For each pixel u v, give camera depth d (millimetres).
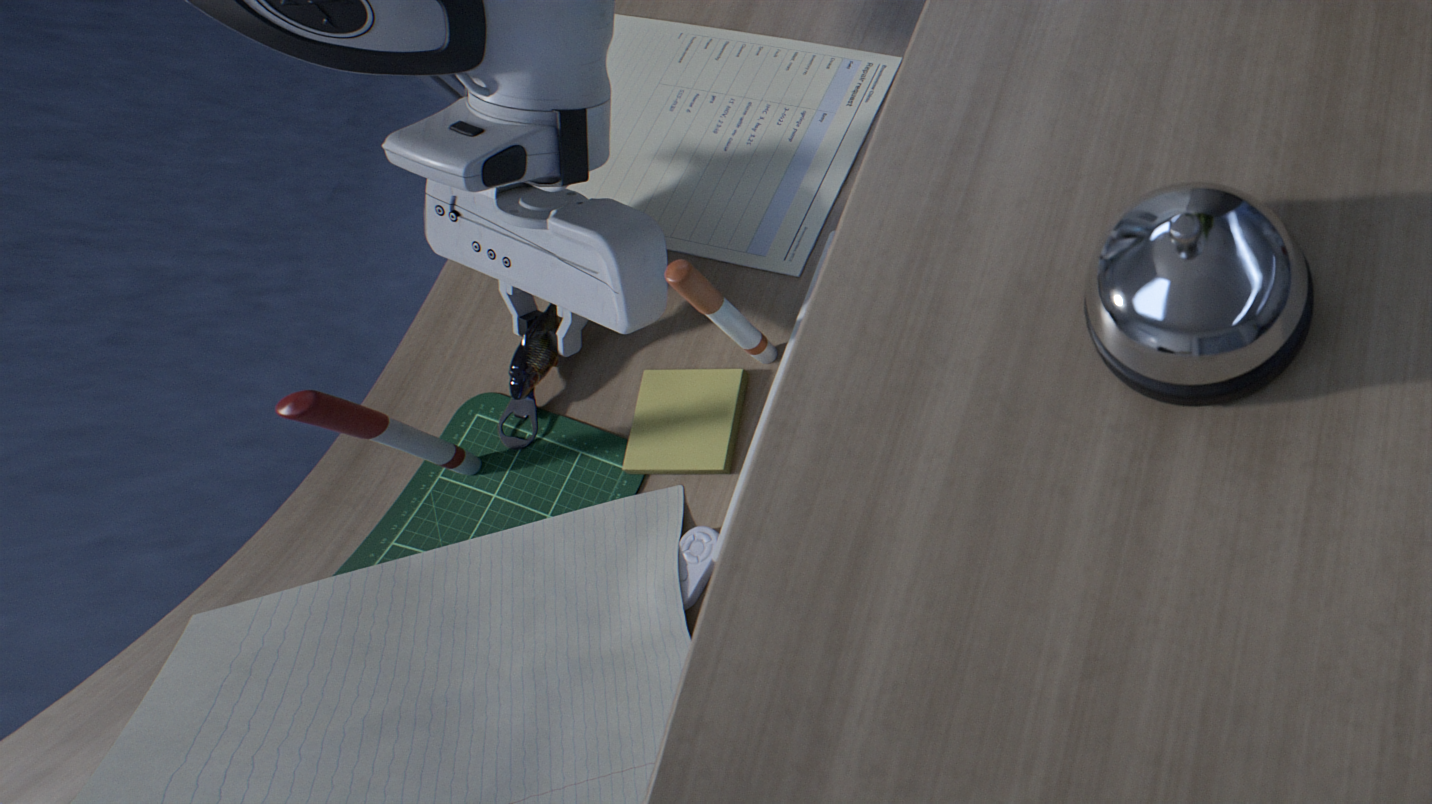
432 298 795
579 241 687
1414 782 340
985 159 438
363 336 1592
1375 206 431
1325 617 362
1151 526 374
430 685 669
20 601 1437
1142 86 455
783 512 374
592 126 689
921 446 386
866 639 356
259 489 1489
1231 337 366
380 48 599
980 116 447
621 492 729
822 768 338
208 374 1564
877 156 438
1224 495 379
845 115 867
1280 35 468
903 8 919
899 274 415
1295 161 440
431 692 666
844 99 874
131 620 1420
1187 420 391
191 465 1505
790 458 383
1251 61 462
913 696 349
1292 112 451
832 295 411
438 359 772
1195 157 440
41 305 1610
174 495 1488
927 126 445
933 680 351
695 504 730
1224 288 364
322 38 590
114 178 1705
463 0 607
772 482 379
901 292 412
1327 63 462
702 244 815
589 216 701
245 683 673
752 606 360
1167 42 465
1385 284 416
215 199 1694
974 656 355
